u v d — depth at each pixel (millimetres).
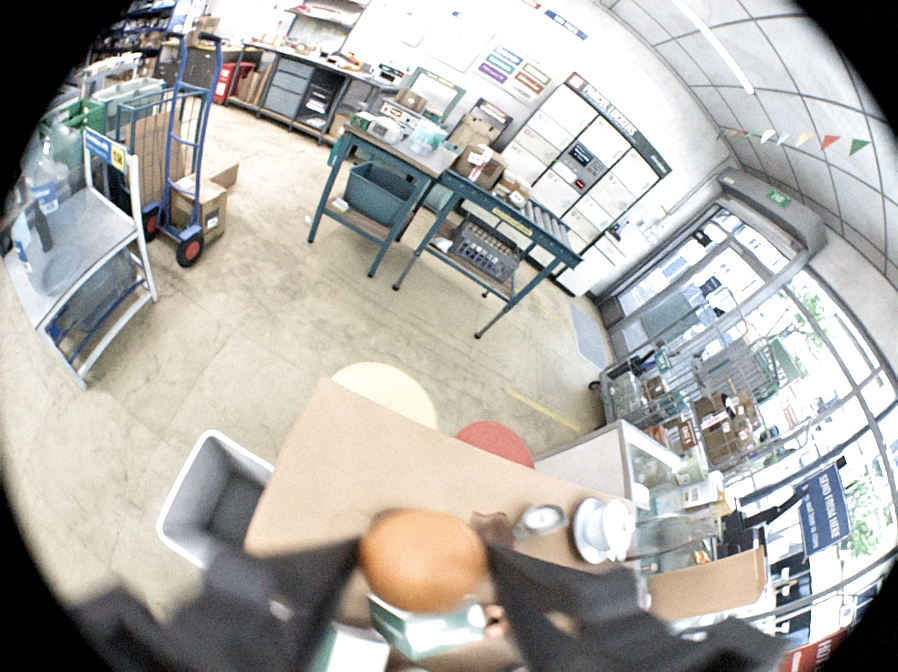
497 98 2350
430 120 2089
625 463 629
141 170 601
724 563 300
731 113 1385
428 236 1507
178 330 872
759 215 1818
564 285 3405
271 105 1926
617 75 1855
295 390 1114
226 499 711
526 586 69
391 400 675
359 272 1708
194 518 485
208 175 1128
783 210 1381
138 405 627
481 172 1303
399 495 296
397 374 726
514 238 3079
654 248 3250
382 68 1955
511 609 73
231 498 725
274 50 1401
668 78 1668
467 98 2390
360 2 1351
